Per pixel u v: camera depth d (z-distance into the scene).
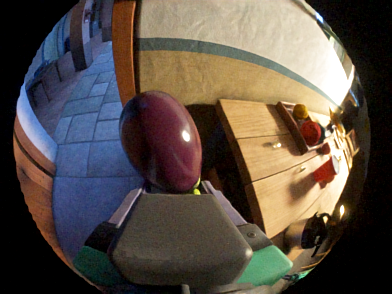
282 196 0.275
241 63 0.333
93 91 1.360
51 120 0.988
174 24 0.212
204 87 0.395
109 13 1.707
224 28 0.234
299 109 0.431
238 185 0.855
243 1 0.160
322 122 0.608
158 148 0.106
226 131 0.389
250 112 0.421
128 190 0.896
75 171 0.836
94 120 1.146
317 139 0.329
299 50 0.275
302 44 0.249
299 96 0.503
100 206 0.765
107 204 0.792
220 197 0.112
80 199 0.732
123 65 0.267
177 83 0.363
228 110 0.400
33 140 0.456
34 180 0.383
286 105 0.478
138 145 0.105
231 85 0.405
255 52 0.300
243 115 0.404
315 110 0.662
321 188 0.311
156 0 0.148
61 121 1.029
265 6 0.161
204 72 0.346
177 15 0.193
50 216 0.452
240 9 0.184
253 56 0.312
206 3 0.172
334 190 0.319
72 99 1.225
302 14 0.130
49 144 0.724
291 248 0.169
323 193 0.300
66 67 1.630
